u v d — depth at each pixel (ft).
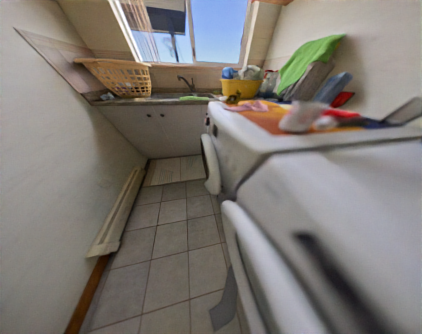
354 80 1.905
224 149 1.258
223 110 1.607
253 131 1.009
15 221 1.299
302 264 0.494
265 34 3.274
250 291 1.327
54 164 1.748
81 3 2.360
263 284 0.520
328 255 0.392
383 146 0.872
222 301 1.871
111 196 2.679
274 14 2.979
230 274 2.129
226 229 1.805
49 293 1.444
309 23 2.371
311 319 0.381
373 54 1.669
